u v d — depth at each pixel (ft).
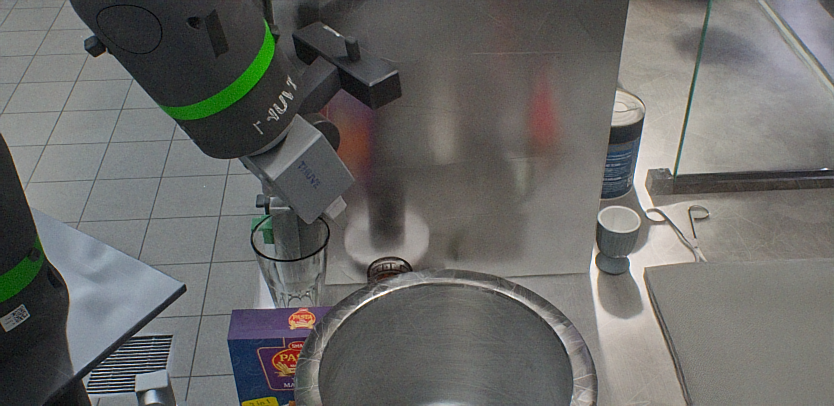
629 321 3.197
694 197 3.758
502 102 2.909
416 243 3.251
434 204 3.147
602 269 3.395
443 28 2.735
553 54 2.813
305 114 2.467
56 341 3.152
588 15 2.738
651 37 4.865
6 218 2.902
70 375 3.029
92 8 1.916
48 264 3.230
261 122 2.234
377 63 2.417
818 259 3.361
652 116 4.248
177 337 7.280
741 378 2.901
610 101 2.932
